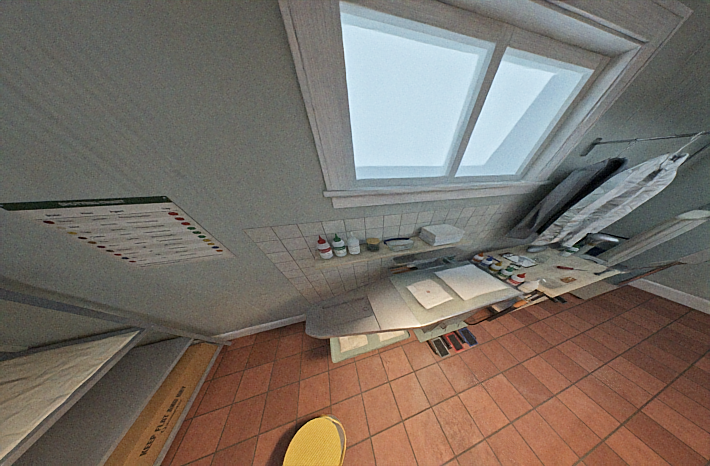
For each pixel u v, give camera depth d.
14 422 0.507
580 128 0.723
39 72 0.286
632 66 0.578
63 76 0.295
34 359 0.678
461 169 0.821
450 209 0.895
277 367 1.127
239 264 0.757
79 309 0.626
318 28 0.329
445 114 0.606
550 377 1.056
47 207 0.418
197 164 0.443
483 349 1.223
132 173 0.419
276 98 0.393
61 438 0.630
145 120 0.360
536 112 0.706
